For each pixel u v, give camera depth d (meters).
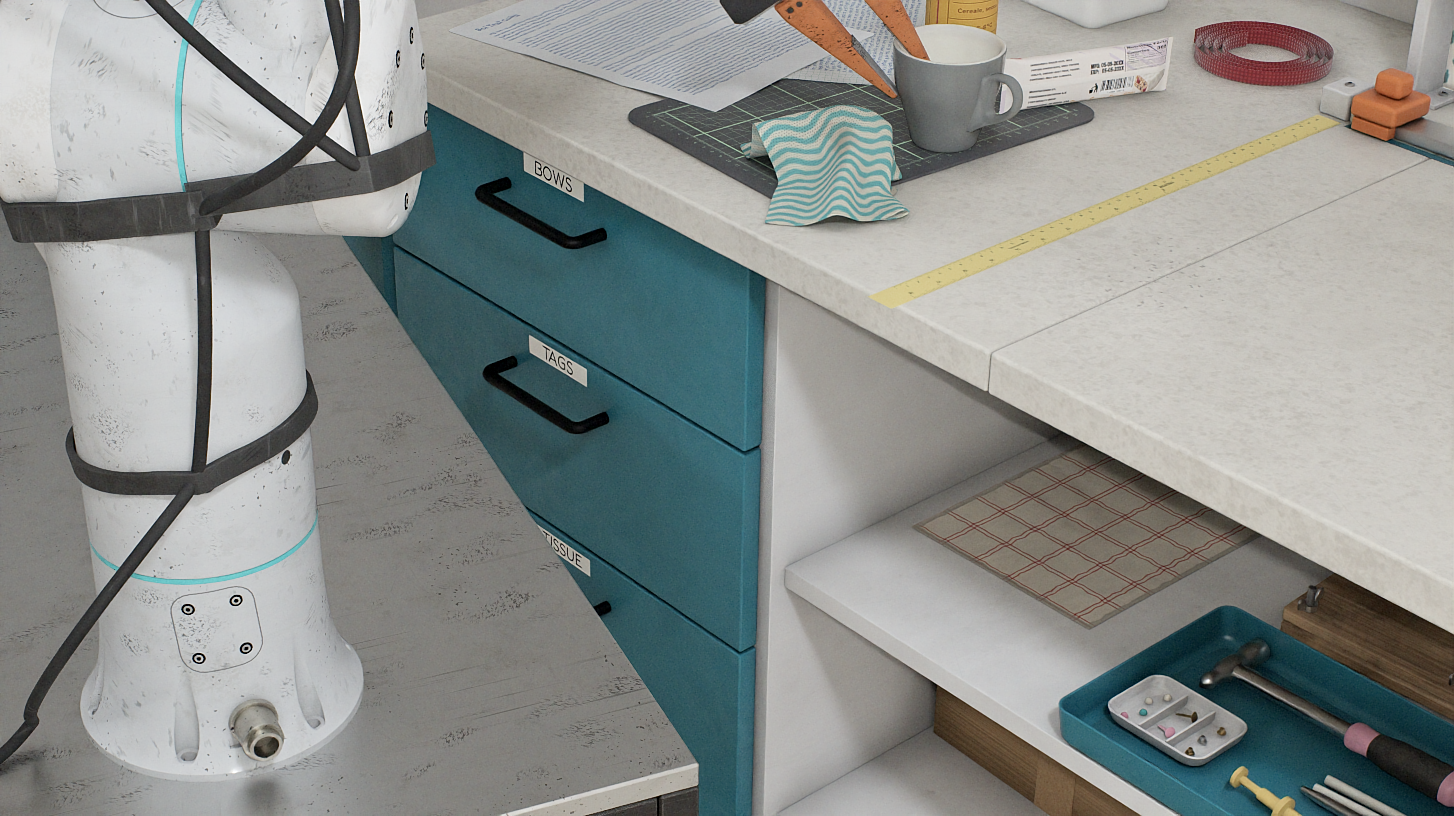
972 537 1.809
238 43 1.106
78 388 1.198
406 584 1.447
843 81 1.818
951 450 1.856
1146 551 1.795
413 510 1.521
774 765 1.862
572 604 1.430
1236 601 1.740
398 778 1.283
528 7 1.957
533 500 1.957
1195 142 1.732
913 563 1.777
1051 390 1.412
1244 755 1.577
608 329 1.788
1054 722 1.608
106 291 1.151
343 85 1.021
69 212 1.131
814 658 1.842
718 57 1.860
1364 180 1.677
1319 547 1.289
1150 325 1.477
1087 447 1.930
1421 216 1.625
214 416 1.189
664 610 1.856
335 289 1.794
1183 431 1.361
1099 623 1.711
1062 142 1.728
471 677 1.364
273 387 1.207
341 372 1.680
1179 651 1.661
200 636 1.250
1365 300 1.511
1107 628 1.707
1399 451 1.345
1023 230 1.595
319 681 1.307
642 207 1.674
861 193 1.615
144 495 1.208
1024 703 1.627
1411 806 1.533
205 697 1.268
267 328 1.191
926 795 1.913
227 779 1.278
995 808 1.900
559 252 1.805
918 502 1.854
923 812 1.894
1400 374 1.426
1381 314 1.495
